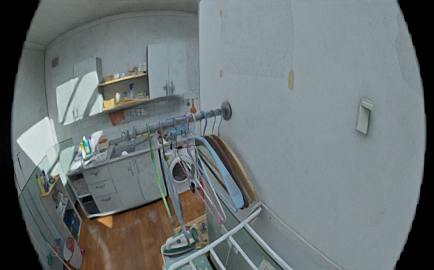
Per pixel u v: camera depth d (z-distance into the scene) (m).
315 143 0.229
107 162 1.350
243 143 0.445
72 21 0.627
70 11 0.447
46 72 0.582
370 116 0.113
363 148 0.131
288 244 0.311
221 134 0.559
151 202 1.997
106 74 1.484
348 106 0.153
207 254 1.237
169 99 2.262
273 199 0.358
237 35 0.370
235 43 0.386
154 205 1.966
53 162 0.857
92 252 0.858
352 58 0.125
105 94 1.556
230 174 0.407
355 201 0.142
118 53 1.517
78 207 1.344
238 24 0.354
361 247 0.102
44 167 0.577
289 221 0.308
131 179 1.640
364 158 0.129
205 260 0.686
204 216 1.388
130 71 1.595
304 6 0.176
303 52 0.214
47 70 0.592
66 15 0.431
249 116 0.399
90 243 0.952
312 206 0.242
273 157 0.341
